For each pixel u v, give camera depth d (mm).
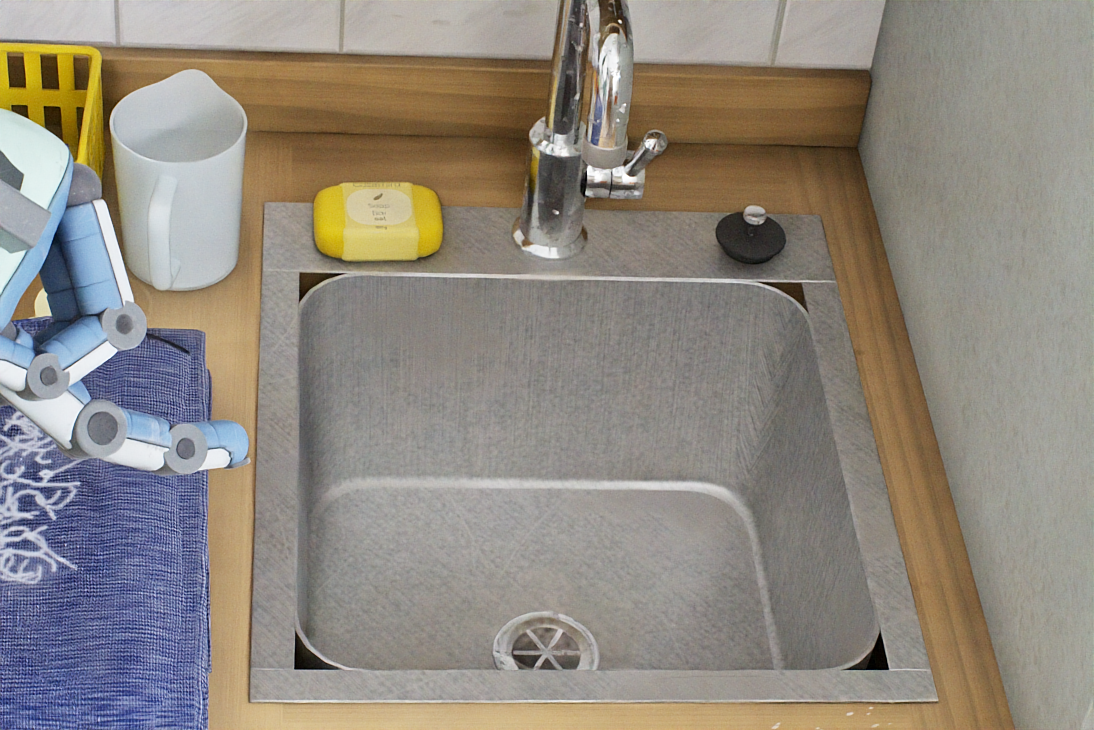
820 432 1478
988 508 1342
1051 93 1244
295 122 1614
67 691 1181
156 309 1475
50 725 1173
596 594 1576
